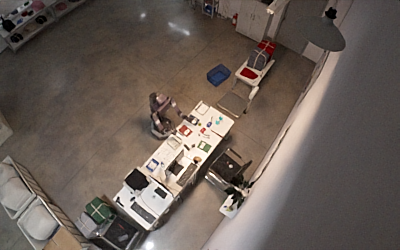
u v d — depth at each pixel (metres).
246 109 4.936
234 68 5.760
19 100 5.189
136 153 4.557
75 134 4.734
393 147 0.407
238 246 1.323
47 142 4.613
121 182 4.247
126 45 6.154
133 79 5.519
